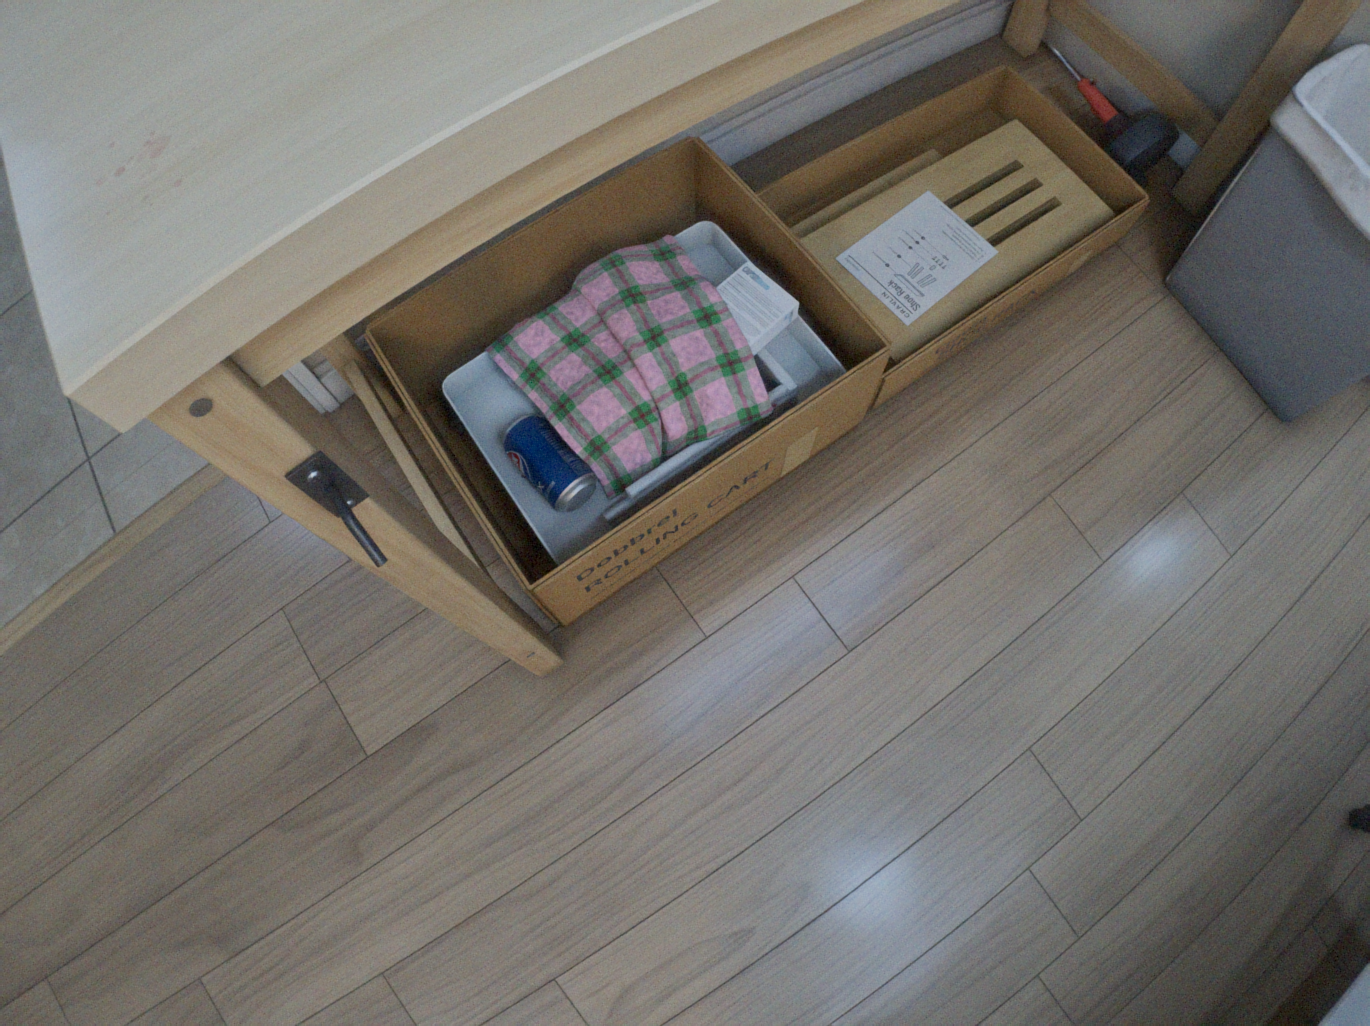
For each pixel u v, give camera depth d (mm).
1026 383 1203
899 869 1012
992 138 1249
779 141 1339
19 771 1052
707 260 1116
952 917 992
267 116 254
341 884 1014
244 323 258
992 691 1075
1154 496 1148
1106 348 1219
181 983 968
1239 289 1104
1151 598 1105
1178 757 1039
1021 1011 951
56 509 1176
